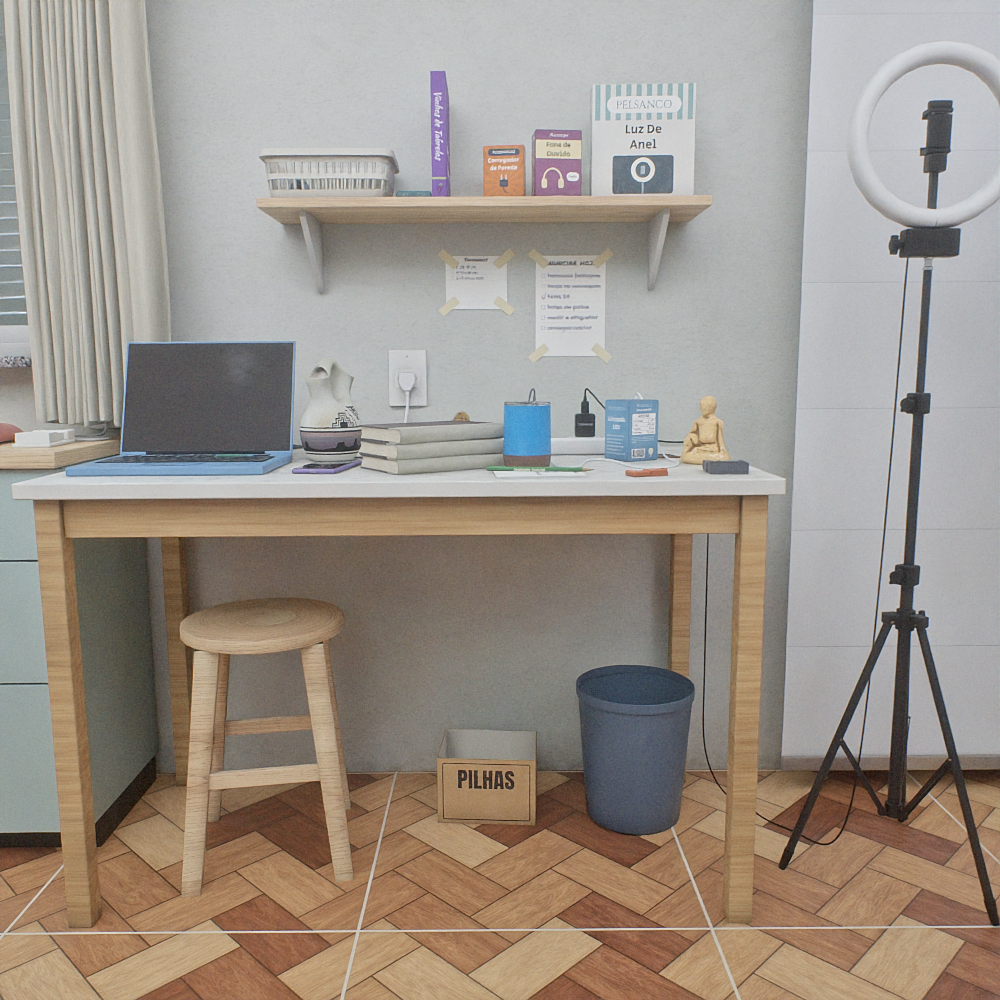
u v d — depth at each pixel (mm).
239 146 1853
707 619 2007
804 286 1773
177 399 1669
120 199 1706
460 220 1838
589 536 1978
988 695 1897
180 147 1853
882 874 1628
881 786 1970
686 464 1568
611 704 1719
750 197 1871
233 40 1822
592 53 1828
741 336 1914
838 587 1862
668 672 1901
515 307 1903
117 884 1611
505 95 1840
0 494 1579
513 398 1932
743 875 1473
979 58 1416
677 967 1379
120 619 1831
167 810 1882
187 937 1459
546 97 1841
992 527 1845
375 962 1395
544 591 1996
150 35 1821
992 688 1894
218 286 1895
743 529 1387
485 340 1914
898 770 1605
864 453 1822
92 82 1659
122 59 1667
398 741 2048
